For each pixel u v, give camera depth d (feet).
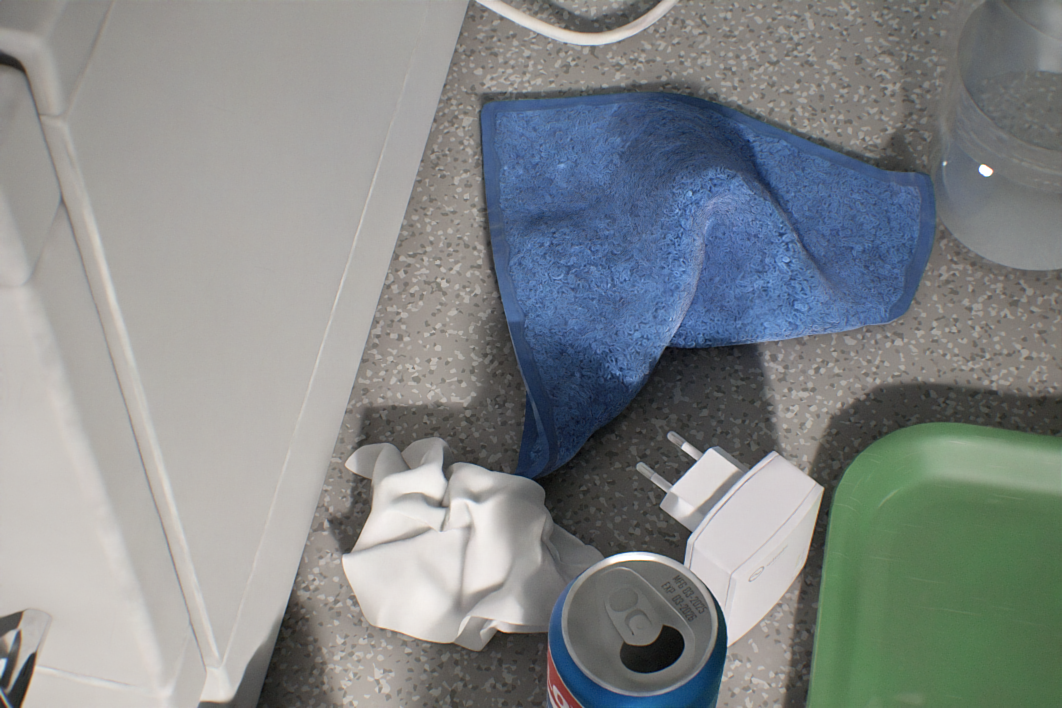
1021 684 3.066
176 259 2.197
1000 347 3.345
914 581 3.142
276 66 2.442
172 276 2.194
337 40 2.713
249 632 2.864
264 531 2.846
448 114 3.548
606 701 2.669
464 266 3.407
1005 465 3.200
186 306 2.266
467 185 3.481
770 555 2.930
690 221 3.269
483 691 3.066
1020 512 3.197
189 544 2.466
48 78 1.753
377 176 3.125
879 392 3.305
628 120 3.502
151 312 2.146
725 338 3.314
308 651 3.093
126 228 2.015
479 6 3.656
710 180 3.273
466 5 3.579
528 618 3.056
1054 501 3.204
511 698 3.062
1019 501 3.204
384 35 2.985
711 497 2.976
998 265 3.417
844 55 3.614
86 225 1.922
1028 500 3.205
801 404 3.294
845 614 3.071
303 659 3.087
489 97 3.565
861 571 3.138
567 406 3.194
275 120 2.484
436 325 3.355
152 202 2.079
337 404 3.155
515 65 3.597
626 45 3.619
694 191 3.272
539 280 3.303
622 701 2.663
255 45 2.337
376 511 3.091
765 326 3.298
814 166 3.487
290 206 2.636
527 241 3.349
